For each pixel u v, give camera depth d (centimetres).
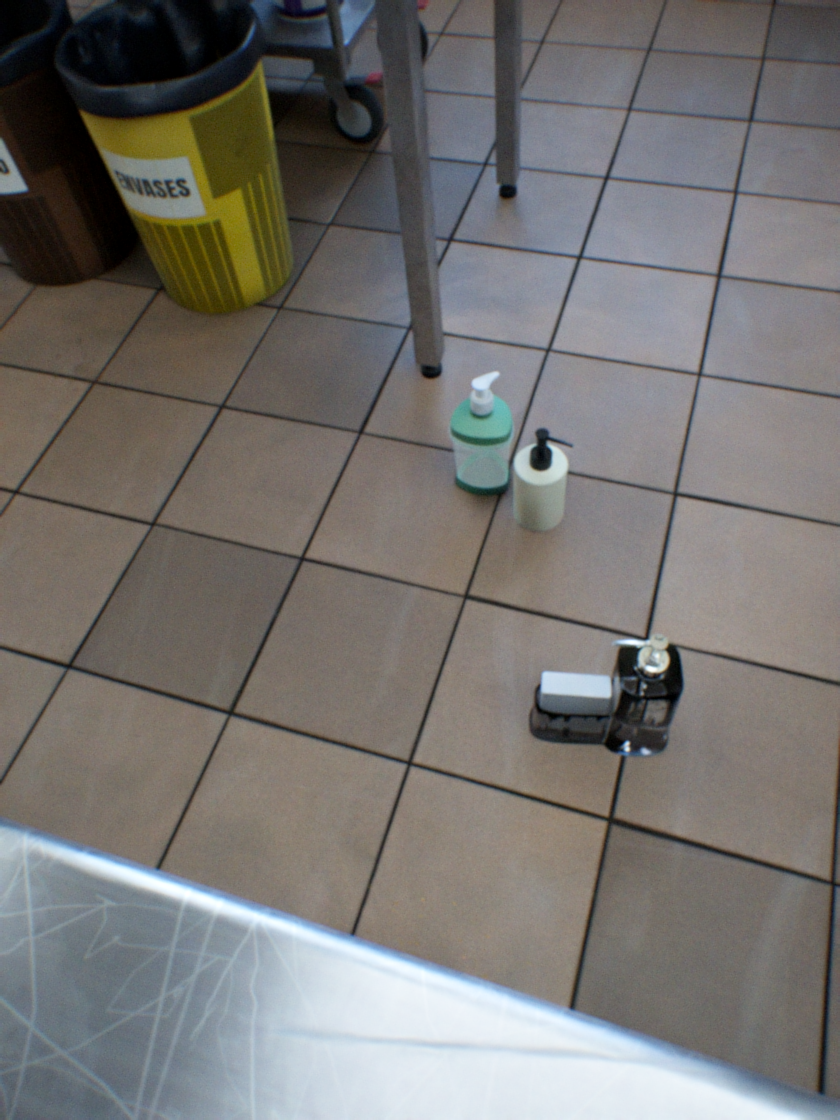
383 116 181.6
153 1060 12.7
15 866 14.4
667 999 92.6
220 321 159.5
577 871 100.7
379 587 124.6
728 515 126.7
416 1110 12.1
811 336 145.4
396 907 100.0
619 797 105.0
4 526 136.5
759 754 106.6
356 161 184.7
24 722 117.1
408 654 118.2
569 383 143.8
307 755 111.3
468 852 102.8
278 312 160.0
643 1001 92.7
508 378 145.5
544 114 188.9
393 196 176.7
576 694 101.1
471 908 99.3
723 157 175.2
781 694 110.7
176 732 114.5
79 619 125.7
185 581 127.8
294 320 158.0
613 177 174.4
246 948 13.4
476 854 102.6
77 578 129.8
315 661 118.7
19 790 111.7
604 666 114.9
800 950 94.3
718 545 124.0
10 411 150.8
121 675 119.9
